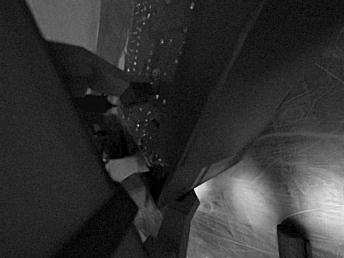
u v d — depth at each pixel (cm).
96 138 42.6
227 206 14.5
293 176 9.8
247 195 12.7
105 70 5.3
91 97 43.8
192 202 7.5
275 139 10.7
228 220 14.4
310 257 8.6
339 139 8.0
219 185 15.2
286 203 10.2
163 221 7.6
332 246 8.4
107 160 47.1
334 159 8.2
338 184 8.1
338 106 8.0
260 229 11.8
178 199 7.2
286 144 10.1
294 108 9.7
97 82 6.0
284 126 10.2
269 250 11.3
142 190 31.5
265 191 11.4
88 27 47.7
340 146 8.0
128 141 43.7
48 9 40.2
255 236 12.2
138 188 31.4
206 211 17.0
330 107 8.3
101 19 39.4
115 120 58.6
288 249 9.1
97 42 46.6
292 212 10.0
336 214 8.2
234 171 13.7
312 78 8.9
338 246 8.2
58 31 47.1
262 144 11.4
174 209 7.7
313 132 8.9
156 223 29.0
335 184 8.2
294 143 9.7
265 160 11.3
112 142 45.8
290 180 10.0
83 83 5.1
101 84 6.2
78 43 53.2
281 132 10.3
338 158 8.1
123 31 43.6
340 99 7.9
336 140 8.1
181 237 6.2
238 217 13.5
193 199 7.7
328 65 8.3
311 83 8.9
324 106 8.5
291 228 9.7
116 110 56.2
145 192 32.1
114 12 38.2
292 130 9.8
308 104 9.1
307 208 9.3
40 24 43.8
